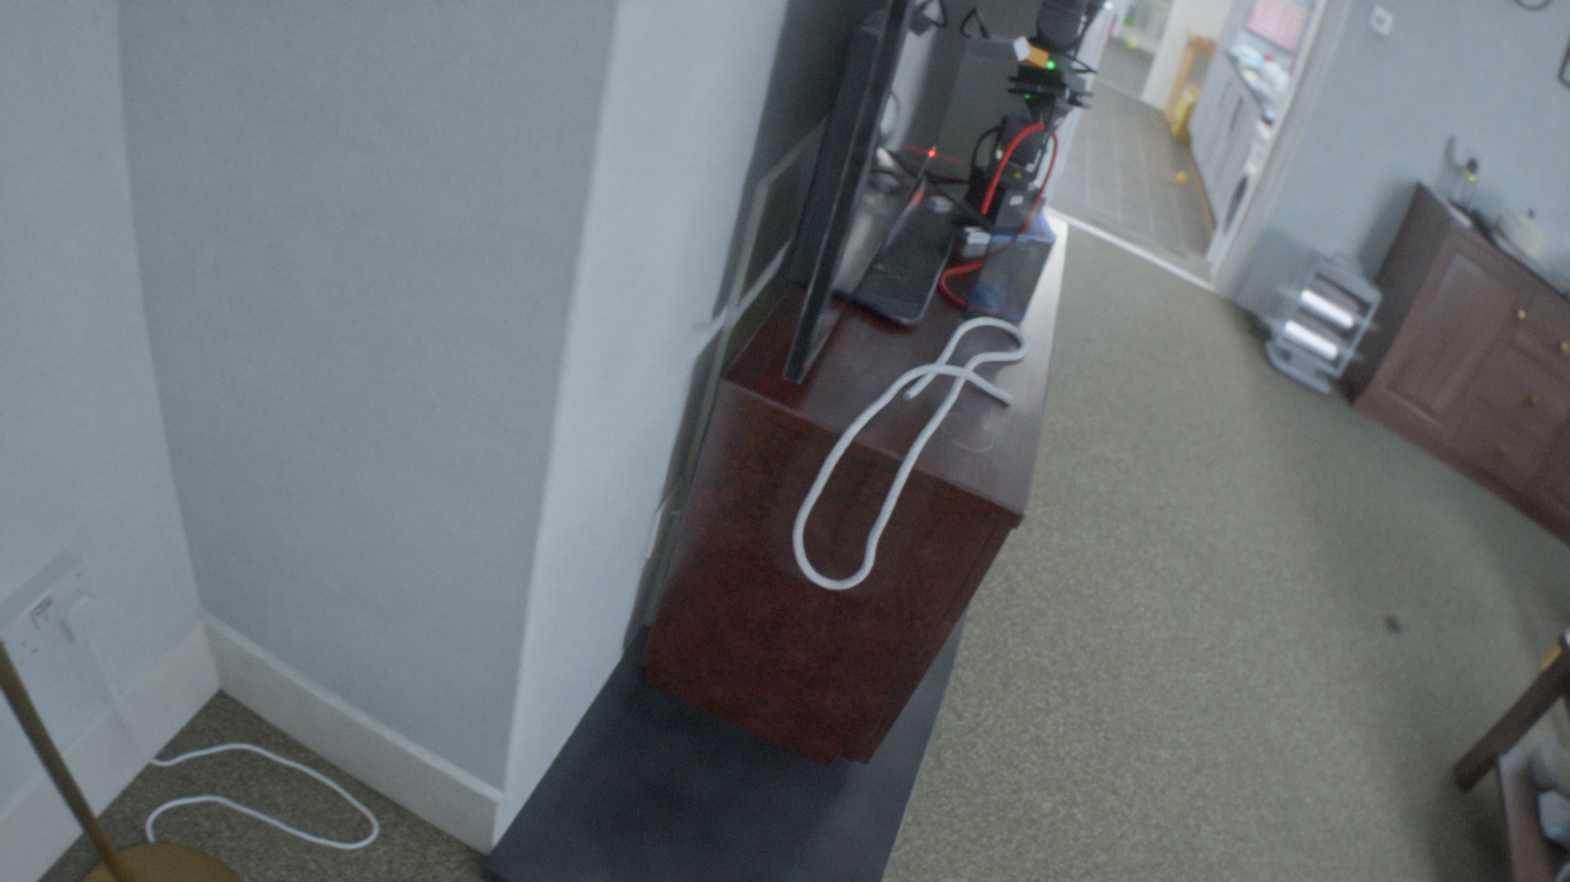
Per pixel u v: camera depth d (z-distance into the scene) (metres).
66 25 0.699
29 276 0.786
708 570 1.247
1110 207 4.630
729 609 1.268
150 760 1.182
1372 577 1.951
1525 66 1.946
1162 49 6.568
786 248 1.305
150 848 1.127
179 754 1.262
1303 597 1.857
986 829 1.350
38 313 0.815
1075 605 1.752
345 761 1.274
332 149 0.718
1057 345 2.519
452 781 1.149
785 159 1.120
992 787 1.412
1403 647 1.761
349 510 0.960
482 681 1.015
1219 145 4.820
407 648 1.051
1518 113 2.047
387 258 0.753
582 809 1.270
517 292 0.711
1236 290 3.034
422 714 1.120
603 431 0.888
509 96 0.624
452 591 0.950
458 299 0.741
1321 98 2.504
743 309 1.194
